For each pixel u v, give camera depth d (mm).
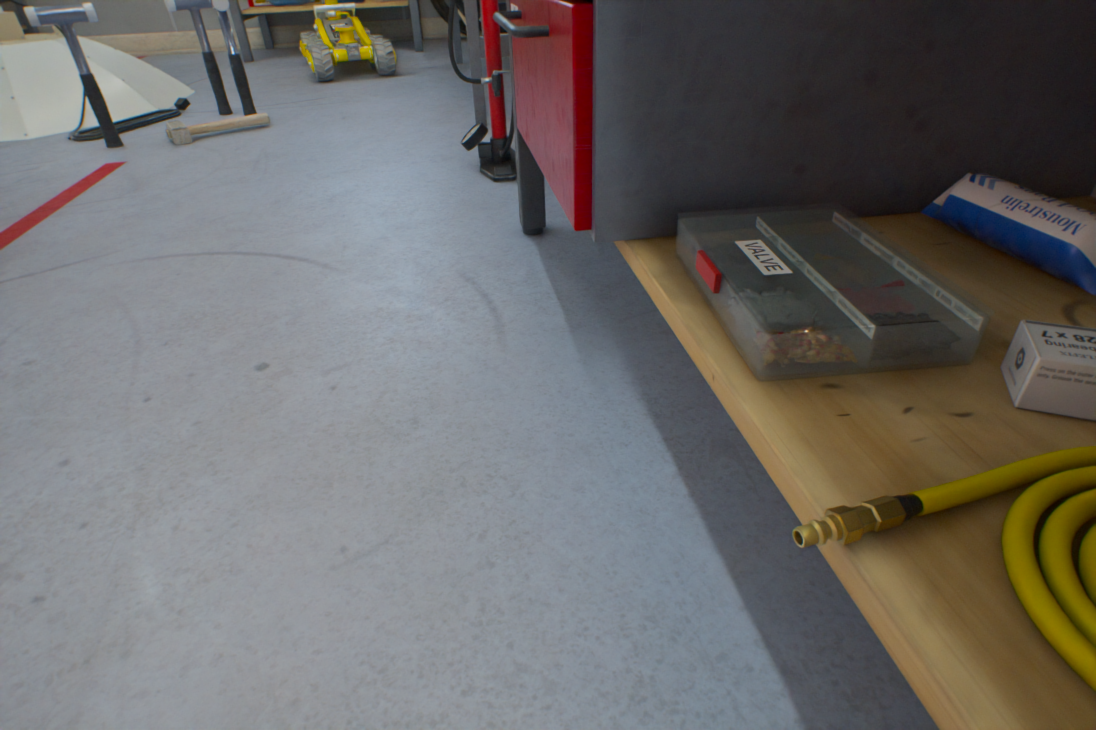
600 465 581
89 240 1112
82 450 626
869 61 530
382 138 1662
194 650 439
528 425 634
